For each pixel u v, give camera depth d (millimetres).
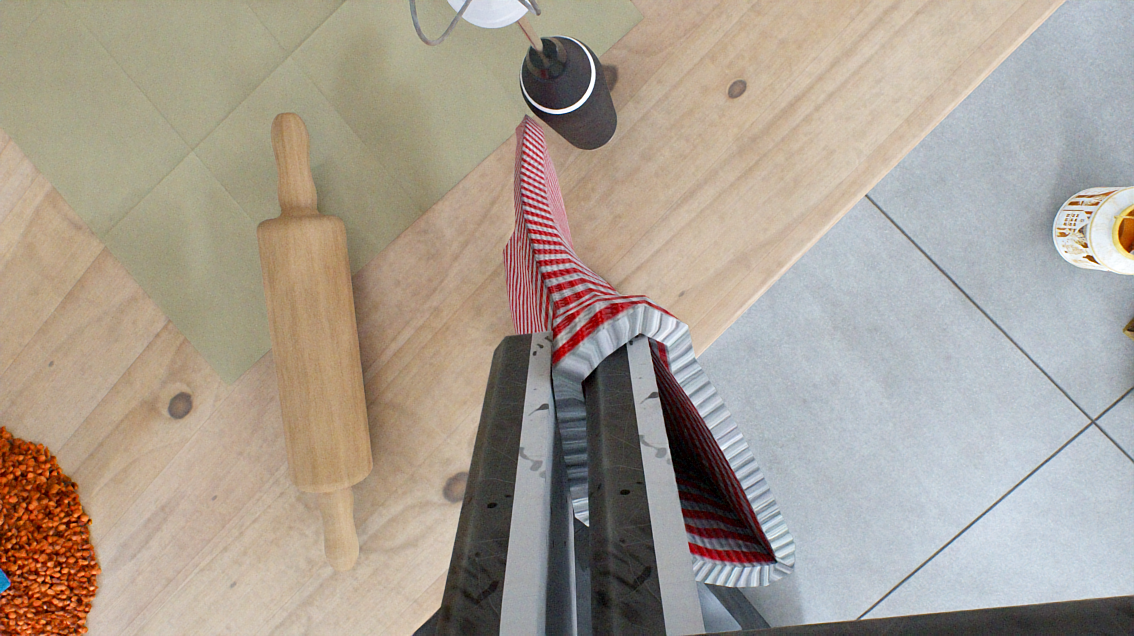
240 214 384
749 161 357
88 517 419
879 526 1137
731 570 122
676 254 367
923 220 1062
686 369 104
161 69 376
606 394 87
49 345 406
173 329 398
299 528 409
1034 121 1028
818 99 350
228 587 419
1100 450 1089
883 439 1116
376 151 372
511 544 66
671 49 353
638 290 372
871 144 351
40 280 401
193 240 388
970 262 1065
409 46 363
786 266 364
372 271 383
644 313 97
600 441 79
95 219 391
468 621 59
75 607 428
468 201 373
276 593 417
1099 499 1100
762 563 126
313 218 345
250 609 420
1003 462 1105
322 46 367
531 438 81
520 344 101
